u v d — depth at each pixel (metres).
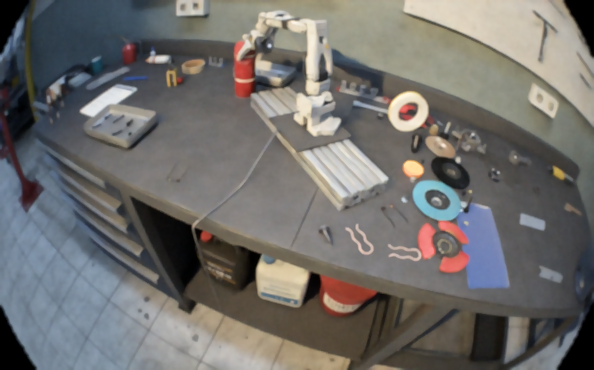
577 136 0.705
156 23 1.146
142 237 0.844
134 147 0.681
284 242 0.521
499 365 0.838
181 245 1.150
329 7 0.902
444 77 0.911
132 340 1.051
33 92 1.852
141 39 1.225
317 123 0.689
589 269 0.347
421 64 0.918
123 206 0.758
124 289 1.248
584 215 0.622
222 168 0.648
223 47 1.101
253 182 0.624
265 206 0.579
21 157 1.874
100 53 1.381
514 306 0.414
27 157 1.885
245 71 0.821
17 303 0.831
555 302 0.387
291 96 0.845
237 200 0.584
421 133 0.772
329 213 0.579
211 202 0.574
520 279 0.460
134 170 0.620
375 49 0.950
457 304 0.461
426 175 0.690
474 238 0.546
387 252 0.519
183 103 0.851
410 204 0.613
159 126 0.755
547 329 1.036
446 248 0.528
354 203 0.603
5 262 0.996
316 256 0.505
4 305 0.656
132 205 0.724
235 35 1.091
